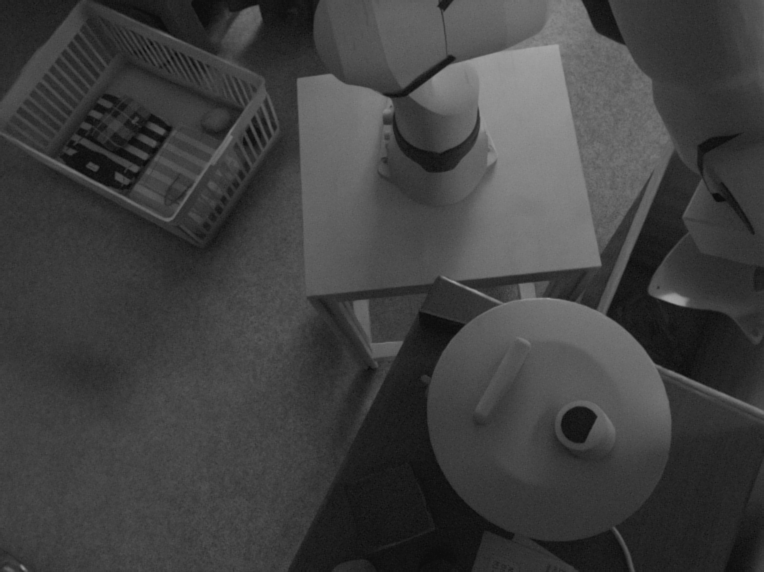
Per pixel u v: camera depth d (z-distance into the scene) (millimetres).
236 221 1740
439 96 720
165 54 1909
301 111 1023
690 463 718
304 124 1015
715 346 1392
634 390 470
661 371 962
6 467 1600
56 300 1725
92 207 1801
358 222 954
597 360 476
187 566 1484
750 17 257
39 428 1622
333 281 930
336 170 984
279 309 1650
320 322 1628
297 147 1789
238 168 1747
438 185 904
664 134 1685
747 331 520
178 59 1925
